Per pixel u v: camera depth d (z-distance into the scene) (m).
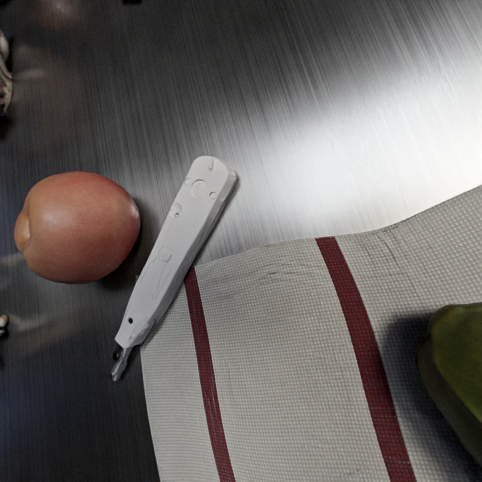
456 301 0.147
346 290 0.168
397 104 0.169
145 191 0.241
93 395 0.240
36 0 0.346
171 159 0.234
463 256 0.147
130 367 0.227
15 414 0.277
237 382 0.189
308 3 0.200
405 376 0.152
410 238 0.158
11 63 0.354
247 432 0.183
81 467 0.236
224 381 0.193
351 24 0.186
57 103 0.306
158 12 0.259
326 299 0.172
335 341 0.168
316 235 0.180
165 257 0.203
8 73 0.346
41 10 0.339
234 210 0.205
